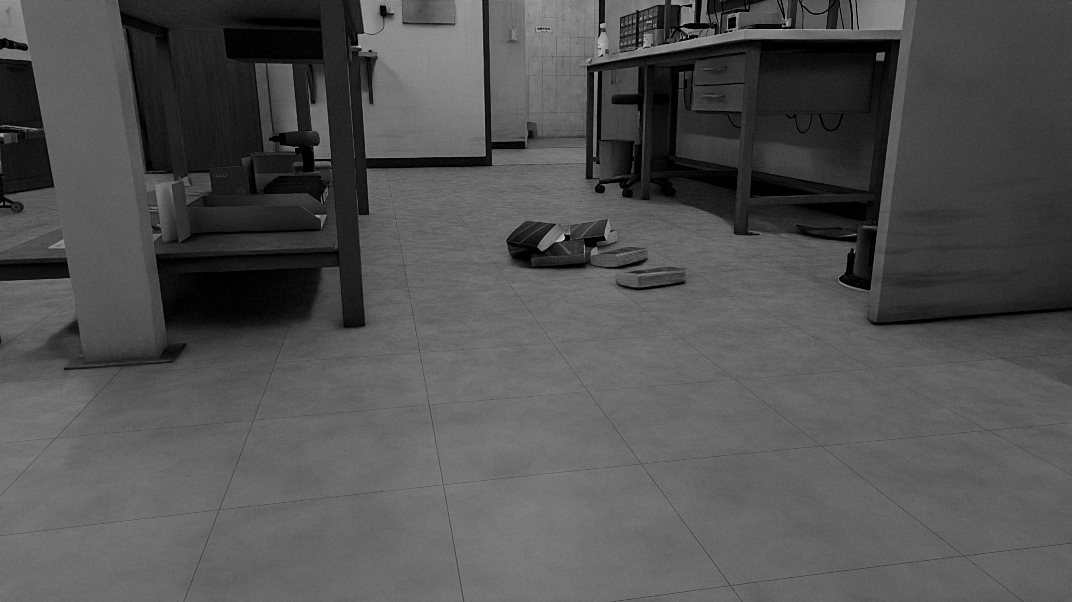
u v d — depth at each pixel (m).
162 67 3.307
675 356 1.627
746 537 0.959
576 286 2.237
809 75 3.009
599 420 1.304
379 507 1.030
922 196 1.779
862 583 0.871
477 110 6.142
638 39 5.596
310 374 1.528
